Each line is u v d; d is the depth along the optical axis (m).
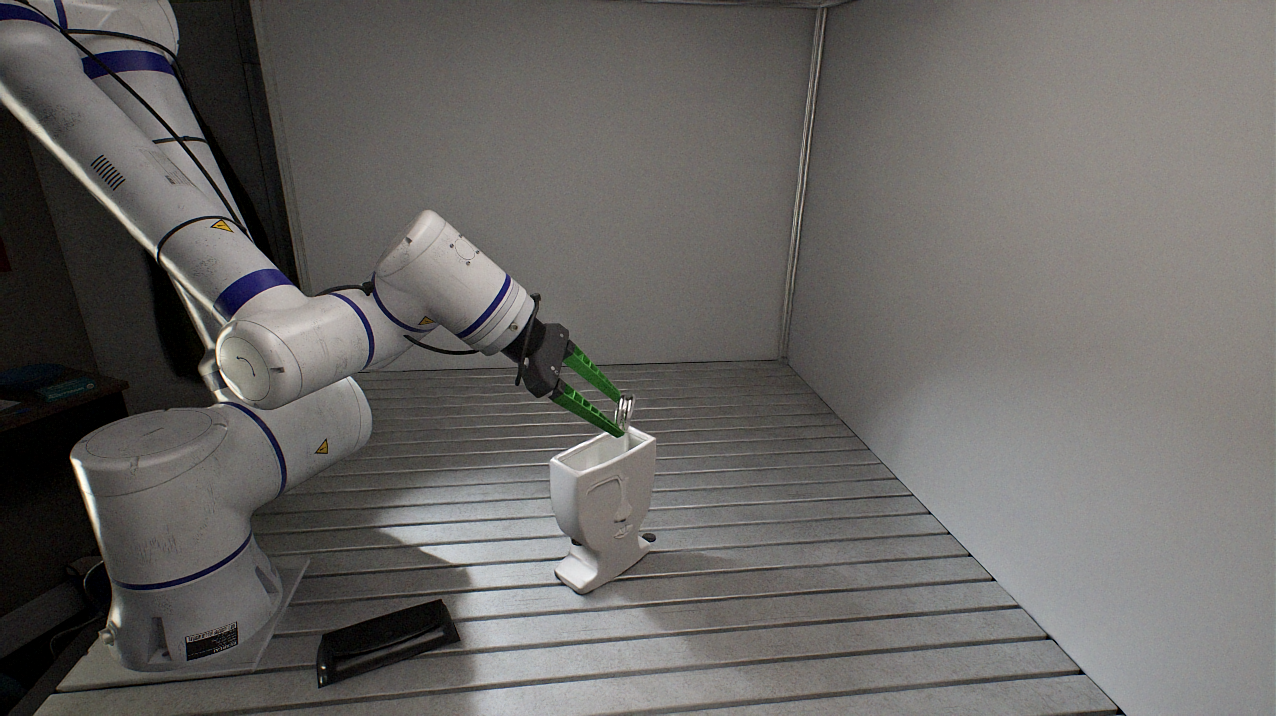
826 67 1.571
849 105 1.460
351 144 1.545
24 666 1.858
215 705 0.787
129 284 1.974
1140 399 0.768
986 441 1.036
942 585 1.010
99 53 0.841
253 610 0.877
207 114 1.844
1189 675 0.723
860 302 1.432
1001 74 0.982
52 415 1.624
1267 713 0.648
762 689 0.822
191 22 1.762
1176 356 0.724
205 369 0.914
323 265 1.637
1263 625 0.647
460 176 1.603
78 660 0.851
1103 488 0.823
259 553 0.922
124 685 0.821
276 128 1.499
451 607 0.943
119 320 2.007
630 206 1.684
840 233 1.519
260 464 0.871
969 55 1.053
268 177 1.927
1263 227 0.636
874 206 1.361
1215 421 0.685
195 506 0.797
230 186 1.882
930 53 1.156
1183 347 0.716
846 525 1.149
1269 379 0.634
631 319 1.797
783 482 1.277
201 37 1.777
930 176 1.164
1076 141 0.849
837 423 1.524
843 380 1.525
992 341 1.015
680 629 0.913
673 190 1.683
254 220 1.932
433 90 1.526
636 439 1.021
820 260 1.633
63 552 1.966
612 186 1.659
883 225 1.328
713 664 0.861
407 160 1.574
